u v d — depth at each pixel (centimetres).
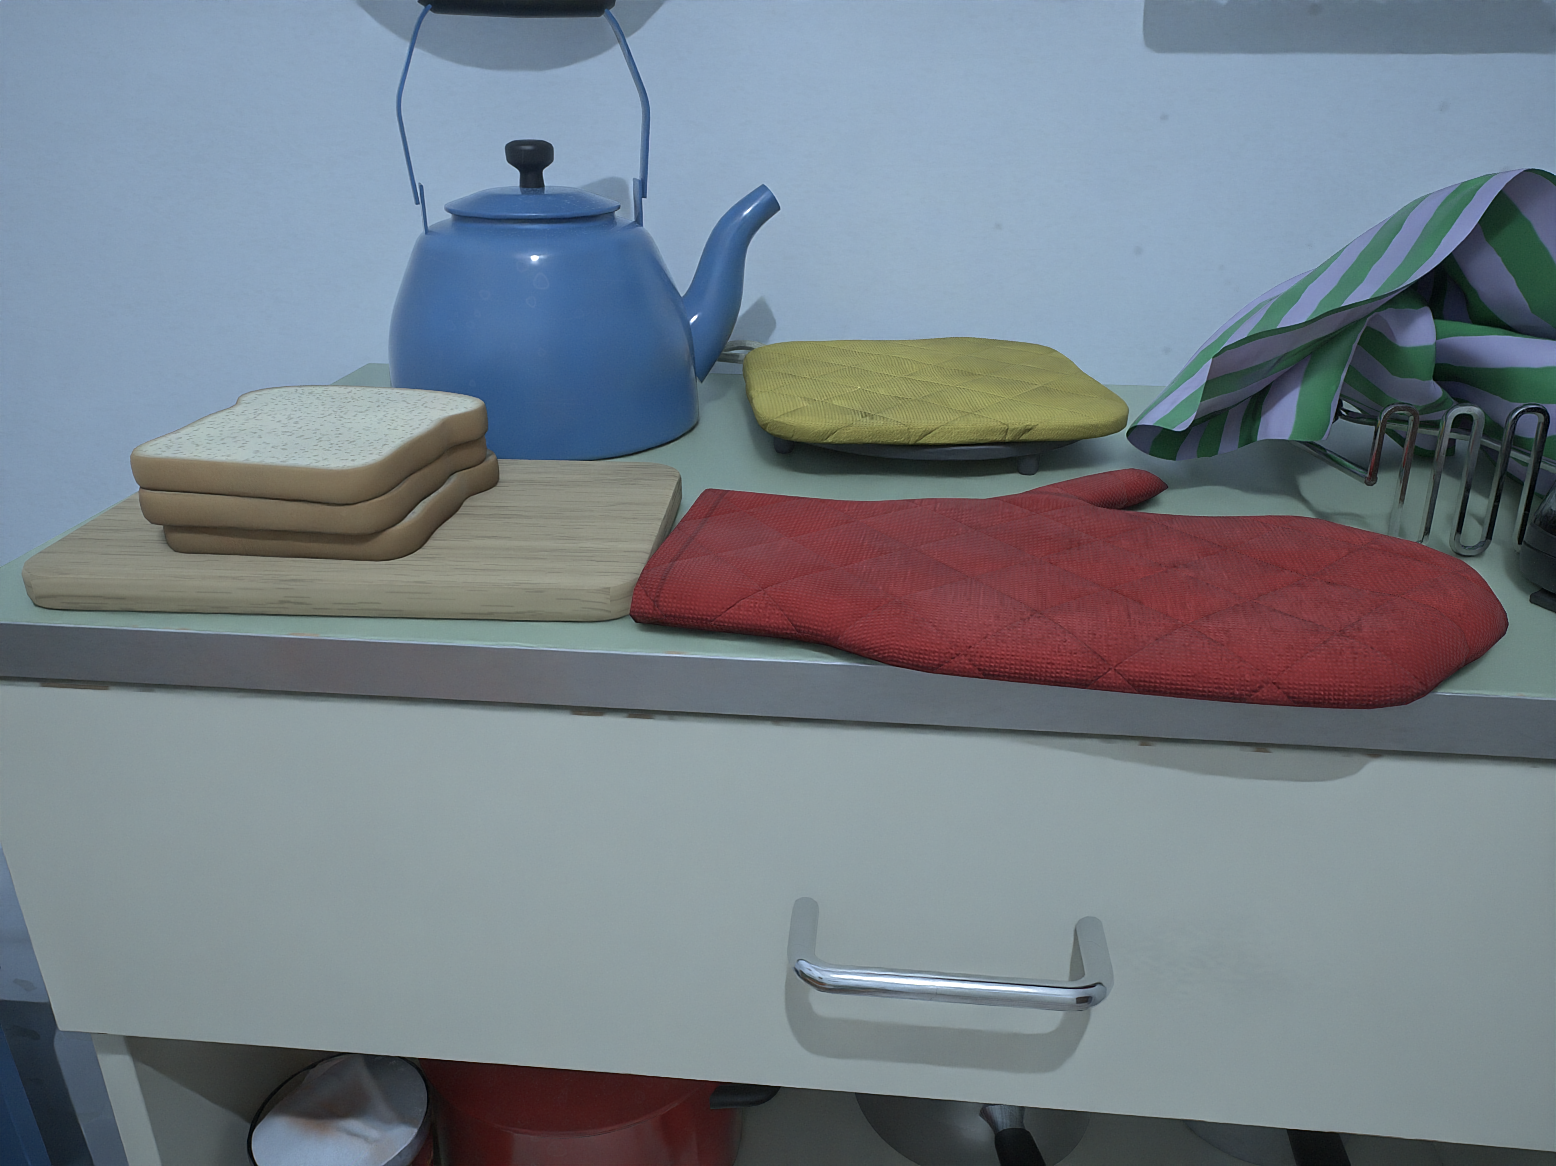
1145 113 65.2
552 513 46.1
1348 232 66.7
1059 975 42.5
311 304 74.1
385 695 40.0
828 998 43.9
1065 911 41.3
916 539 42.9
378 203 71.2
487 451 49.5
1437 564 39.3
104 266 74.4
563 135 68.6
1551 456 49.6
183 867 44.4
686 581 39.3
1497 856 38.8
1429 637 35.3
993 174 67.2
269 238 72.7
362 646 39.3
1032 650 35.8
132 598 40.5
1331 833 39.1
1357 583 38.7
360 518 40.4
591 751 40.6
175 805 43.2
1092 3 63.3
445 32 67.0
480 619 40.5
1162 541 42.9
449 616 40.3
